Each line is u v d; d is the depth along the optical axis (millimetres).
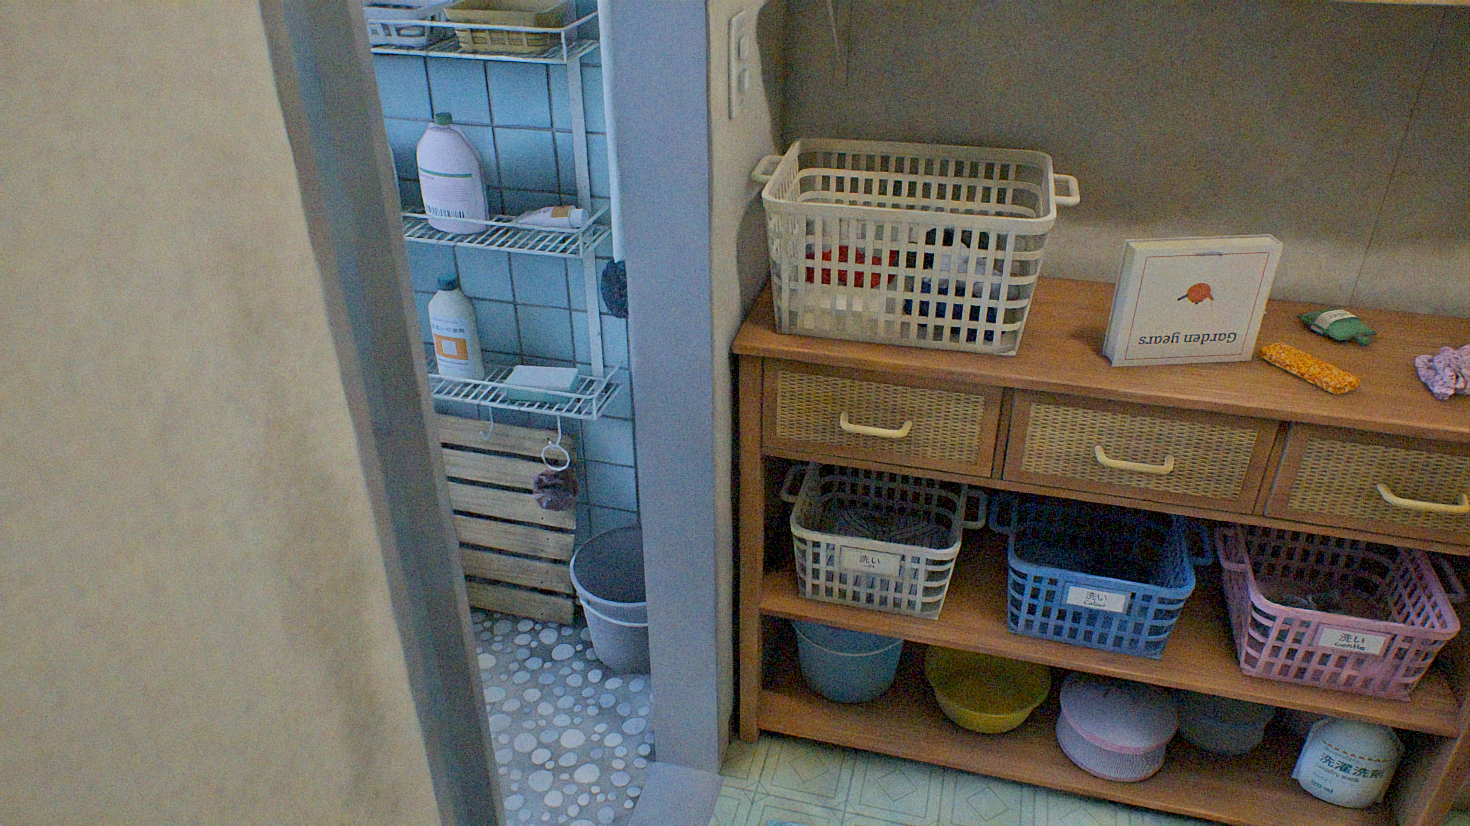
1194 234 1559
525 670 2028
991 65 1514
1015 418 1416
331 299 578
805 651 1869
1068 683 1804
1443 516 1327
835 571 1669
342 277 772
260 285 520
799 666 1963
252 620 549
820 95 1599
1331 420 1292
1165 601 1654
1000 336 1398
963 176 1570
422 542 884
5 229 384
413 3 1648
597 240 1721
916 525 1827
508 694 1975
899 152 1573
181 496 487
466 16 1523
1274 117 1453
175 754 506
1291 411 1300
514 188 1805
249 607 545
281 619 572
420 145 1708
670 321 1378
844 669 1828
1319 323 1465
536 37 1529
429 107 1765
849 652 1799
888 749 1798
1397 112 1411
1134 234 1582
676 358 1405
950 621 1680
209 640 519
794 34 1563
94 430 434
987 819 1733
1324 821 1670
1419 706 1525
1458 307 1515
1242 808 1691
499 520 2205
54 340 410
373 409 830
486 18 1519
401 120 1792
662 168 1273
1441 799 1546
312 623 600
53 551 423
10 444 398
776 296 1465
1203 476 1385
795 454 1542
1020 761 1773
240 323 510
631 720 1917
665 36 1192
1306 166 1474
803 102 1611
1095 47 1467
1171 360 1393
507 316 1938
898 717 1856
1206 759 1776
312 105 707
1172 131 1496
